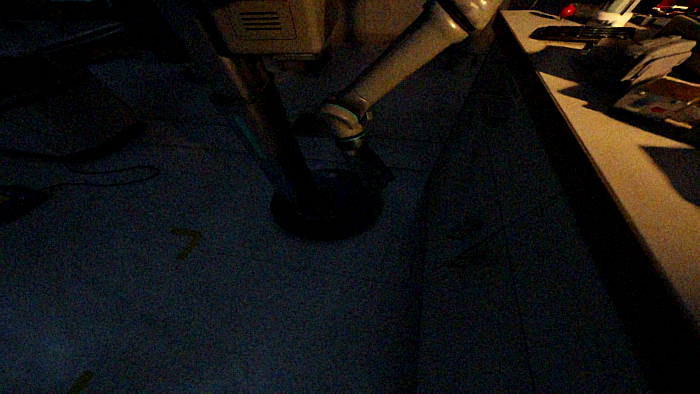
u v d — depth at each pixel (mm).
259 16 361
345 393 720
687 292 131
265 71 601
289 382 742
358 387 728
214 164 1474
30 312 916
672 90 227
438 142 1536
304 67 2486
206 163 1484
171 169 1458
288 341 817
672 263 142
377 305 885
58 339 849
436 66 2370
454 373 433
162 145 1633
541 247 273
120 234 1146
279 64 2382
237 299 919
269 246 1070
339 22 2796
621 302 155
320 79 2267
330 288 933
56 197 1333
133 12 2262
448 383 450
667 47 240
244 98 554
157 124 1825
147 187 1359
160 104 2046
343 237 1069
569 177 224
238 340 825
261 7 350
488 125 529
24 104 1172
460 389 396
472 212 514
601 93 282
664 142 217
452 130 904
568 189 222
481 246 433
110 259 1057
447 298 557
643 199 175
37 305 933
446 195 780
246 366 774
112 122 1538
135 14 2273
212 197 1287
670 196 176
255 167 1440
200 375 763
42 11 3366
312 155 1498
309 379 746
